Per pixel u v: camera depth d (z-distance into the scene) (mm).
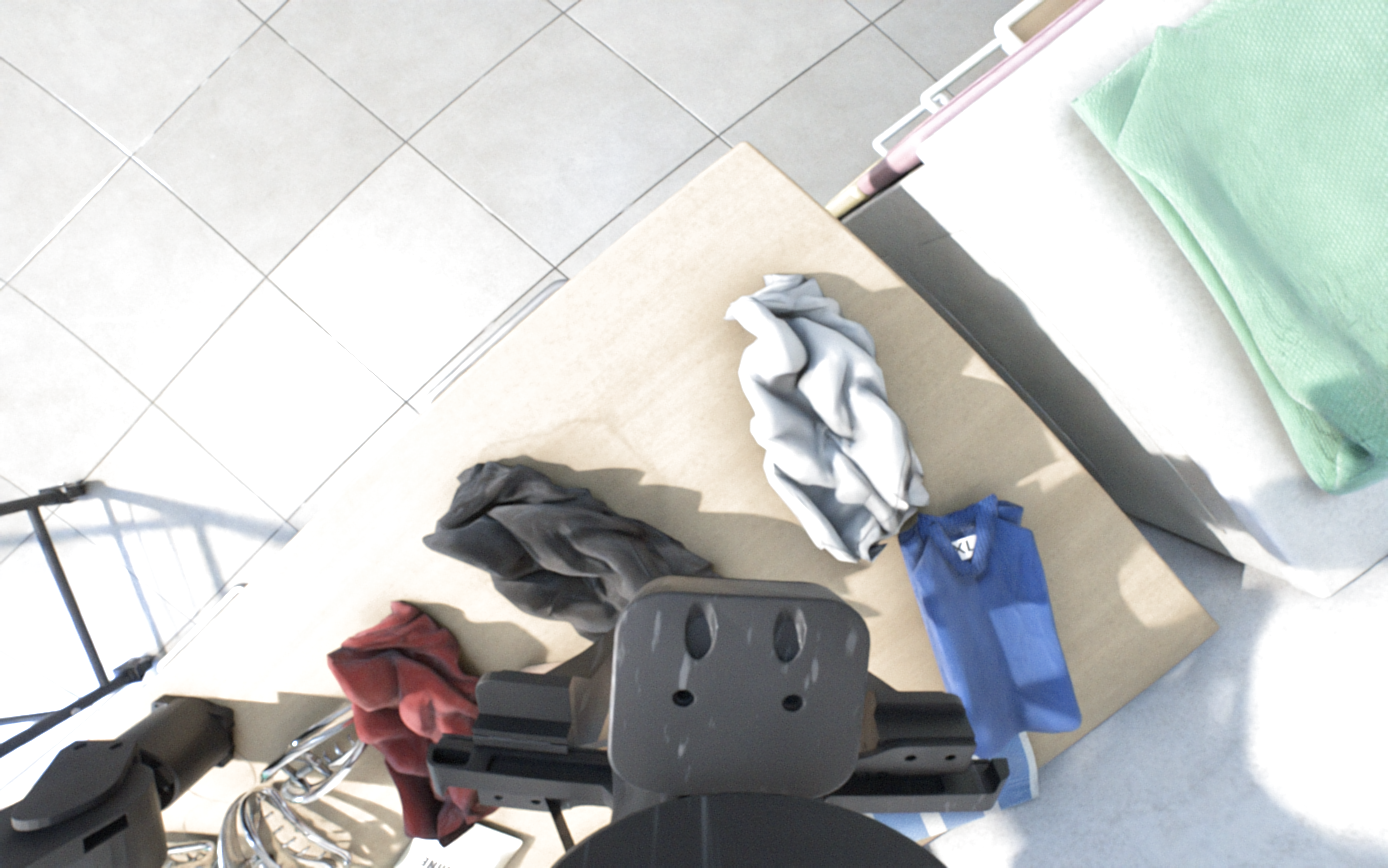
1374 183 314
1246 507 373
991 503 377
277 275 1168
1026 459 396
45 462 1215
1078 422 522
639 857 80
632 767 118
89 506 1237
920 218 427
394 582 395
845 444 355
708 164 1165
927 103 766
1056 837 400
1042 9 1026
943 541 382
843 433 357
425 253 1175
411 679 365
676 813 88
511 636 405
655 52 1120
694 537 396
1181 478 430
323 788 366
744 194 360
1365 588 387
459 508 355
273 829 431
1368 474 316
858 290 373
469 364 465
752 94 1142
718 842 84
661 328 373
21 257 1136
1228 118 309
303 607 397
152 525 1251
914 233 458
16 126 1092
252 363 1197
